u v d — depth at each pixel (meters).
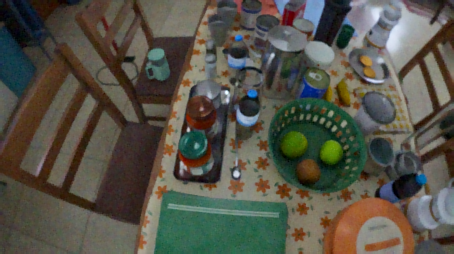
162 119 1.302
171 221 0.508
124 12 0.950
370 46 0.808
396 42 2.008
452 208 0.362
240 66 0.629
